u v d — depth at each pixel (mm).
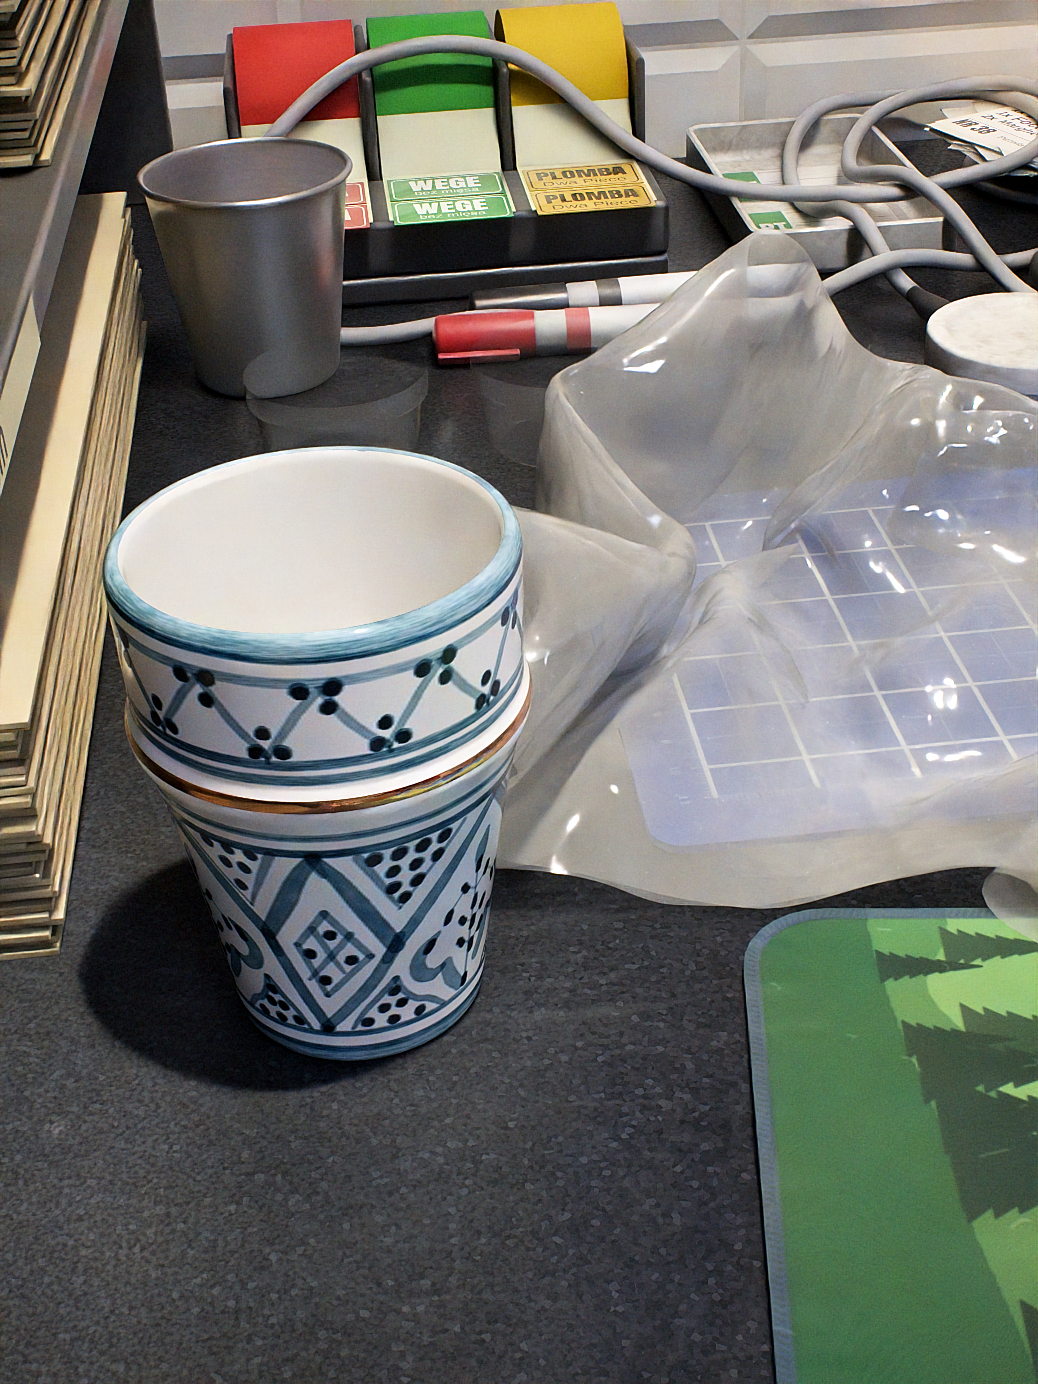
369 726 331
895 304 728
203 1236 353
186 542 377
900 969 403
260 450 640
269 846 347
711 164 818
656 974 409
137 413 669
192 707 333
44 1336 335
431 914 369
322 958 368
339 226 656
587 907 429
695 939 419
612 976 409
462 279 744
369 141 766
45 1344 334
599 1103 378
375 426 652
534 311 704
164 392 684
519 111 777
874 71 885
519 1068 387
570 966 413
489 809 366
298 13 842
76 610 484
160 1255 350
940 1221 345
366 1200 359
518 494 605
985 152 814
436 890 365
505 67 758
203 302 652
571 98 769
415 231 732
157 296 766
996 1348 322
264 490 384
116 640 347
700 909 427
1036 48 888
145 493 616
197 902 436
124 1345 333
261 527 387
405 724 334
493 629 340
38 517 468
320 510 389
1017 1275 334
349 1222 354
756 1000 397
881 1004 394
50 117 522
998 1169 355
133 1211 359
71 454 498
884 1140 362
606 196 742
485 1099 380
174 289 662
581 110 771
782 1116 369
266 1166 367
